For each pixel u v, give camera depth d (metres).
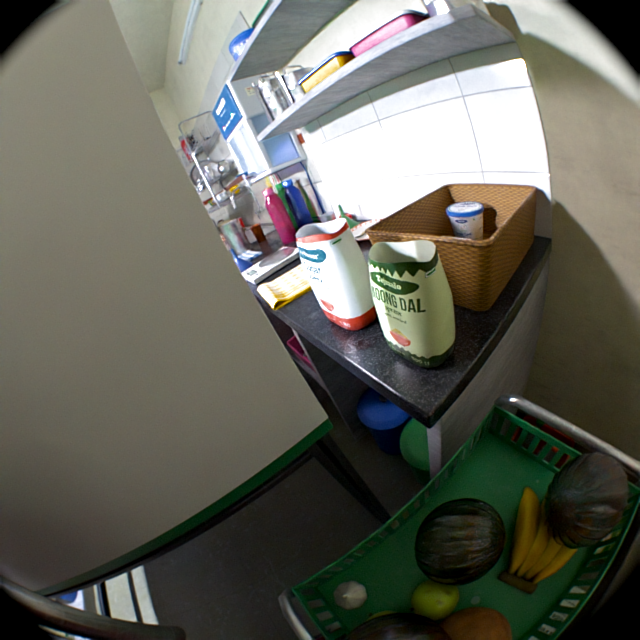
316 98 0.525
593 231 0.324
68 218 0.132
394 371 0.362
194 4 0.597
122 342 0.183
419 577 0.222
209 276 0.210
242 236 1.329
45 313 0.138
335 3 0.347
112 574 0.233
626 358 0.336
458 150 0.511
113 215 0.152
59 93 0.083
